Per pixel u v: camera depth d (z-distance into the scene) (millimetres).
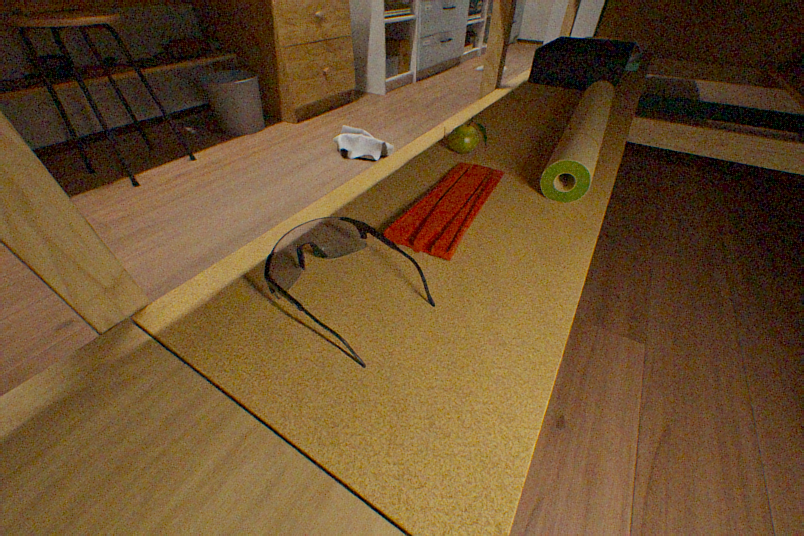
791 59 1489
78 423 272
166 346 334
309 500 235
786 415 640
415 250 445
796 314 834
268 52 1612
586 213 526
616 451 586
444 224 485
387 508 232
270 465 251
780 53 1495
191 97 1866
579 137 575
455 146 665
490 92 1101
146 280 889
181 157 1470
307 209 522
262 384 300
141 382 300
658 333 783
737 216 1175
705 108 1743
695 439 604
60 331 761
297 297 381
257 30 1570
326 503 234
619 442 598
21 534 219
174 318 355
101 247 314
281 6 1478
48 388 294
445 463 254
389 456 257
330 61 1828
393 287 395
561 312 370
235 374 307
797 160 833
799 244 1055
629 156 1554
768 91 2503
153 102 1723
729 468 569
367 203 538
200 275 406
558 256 444
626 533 500
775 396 669
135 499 234
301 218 503
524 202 548
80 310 318
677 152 1598
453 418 280
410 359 322
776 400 662
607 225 1119
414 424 276
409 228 461
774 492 543
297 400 290
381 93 2270
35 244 273
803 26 1420
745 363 725
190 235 1042
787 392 675
